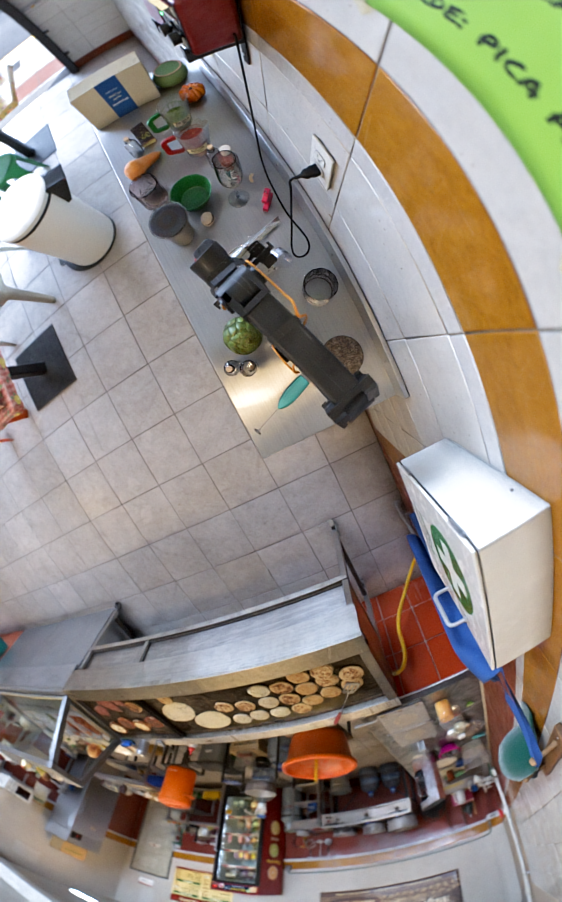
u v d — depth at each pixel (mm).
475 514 397
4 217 912
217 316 831
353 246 609
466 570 399
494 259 242
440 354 493
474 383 421
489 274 263
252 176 713
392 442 1388
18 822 1305
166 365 1775
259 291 465
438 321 440
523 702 584
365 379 466
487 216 213
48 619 2428
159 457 1921
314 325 829
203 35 230
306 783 3257
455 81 120
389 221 399
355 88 226
